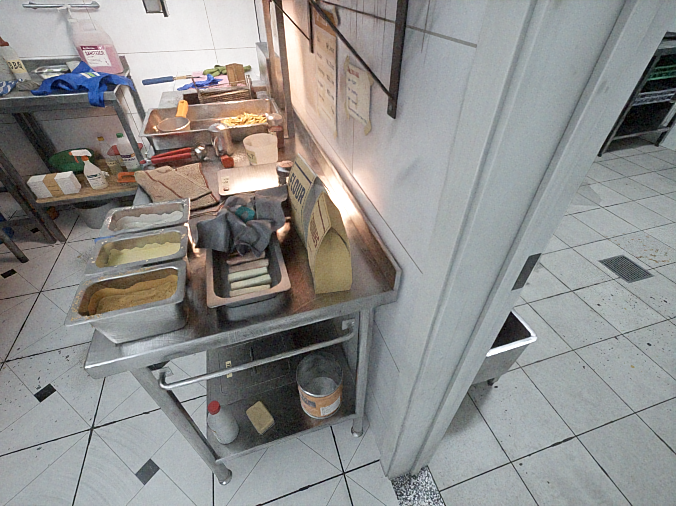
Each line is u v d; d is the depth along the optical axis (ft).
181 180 3.408
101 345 1.965
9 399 4.572
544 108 1.118
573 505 3.669
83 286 1.881
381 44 1.876
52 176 6.471
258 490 3.761
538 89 1.063
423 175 1.716
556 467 3.938
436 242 1.649
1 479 3.874
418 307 2.011
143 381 2.232
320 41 2.945
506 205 1.377
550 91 1.082
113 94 5.721
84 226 7.574
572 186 1.430
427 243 1.821
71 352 5.110
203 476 3.866
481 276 1.668
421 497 3.707
